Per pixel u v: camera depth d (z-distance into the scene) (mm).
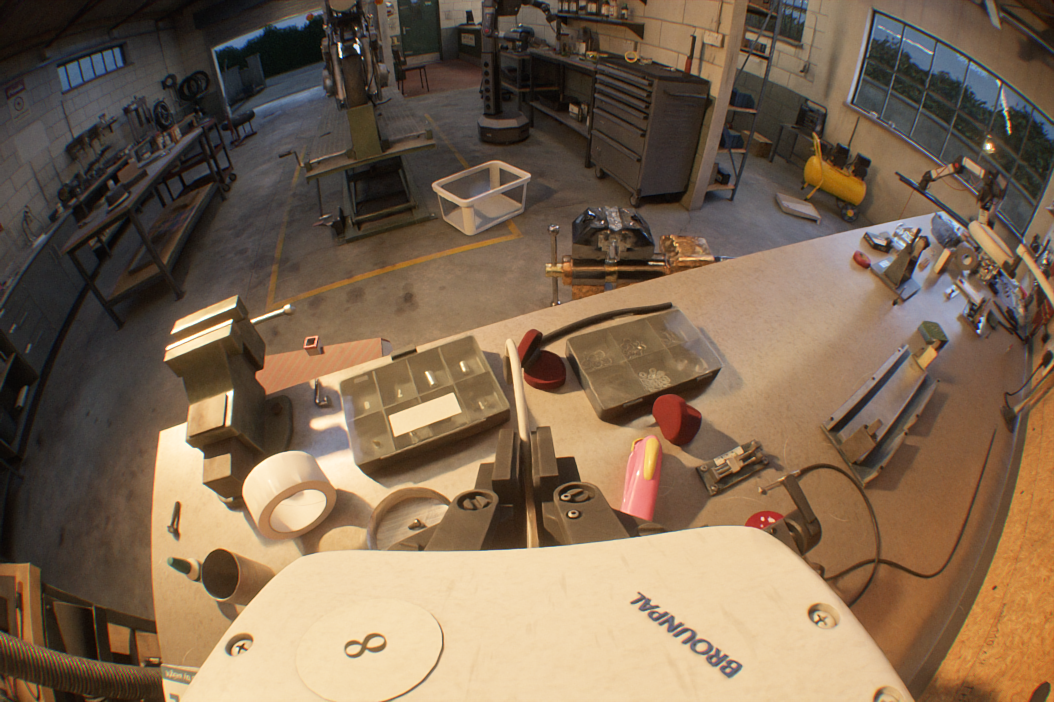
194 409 391
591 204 2619
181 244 2170
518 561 59
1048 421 246
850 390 531
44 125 1320
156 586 314
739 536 56
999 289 838
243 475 396
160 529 371
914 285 730
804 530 245
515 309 1929
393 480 458
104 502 1107
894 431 458
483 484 112
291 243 2409
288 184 3123
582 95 3312
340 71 1684
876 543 351
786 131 3513
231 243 2500
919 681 178
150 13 2637
